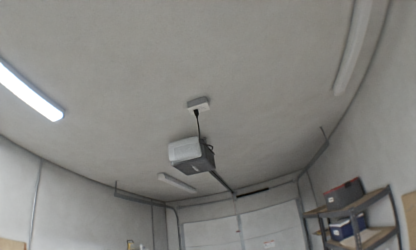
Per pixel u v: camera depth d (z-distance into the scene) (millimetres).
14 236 949
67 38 659
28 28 579
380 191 716
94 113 1075
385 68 682
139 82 904
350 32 655
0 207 966
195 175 2249
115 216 2337
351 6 544
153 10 618
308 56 816
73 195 1840
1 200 1007
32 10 524
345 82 897
